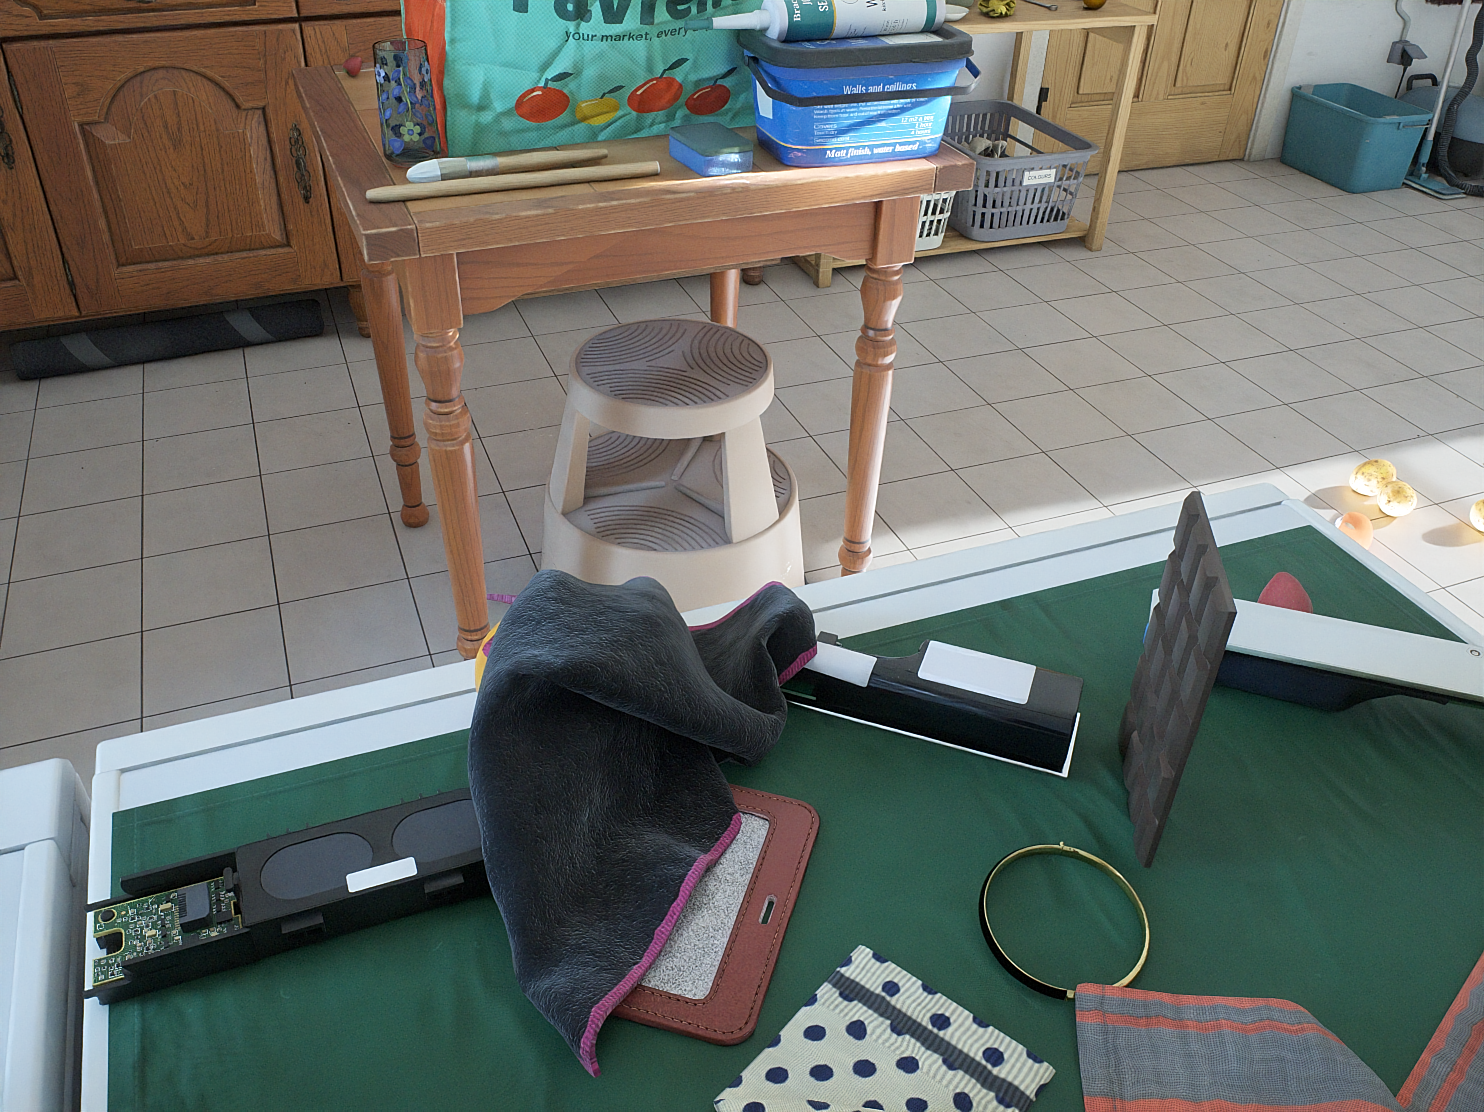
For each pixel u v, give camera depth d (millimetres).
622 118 1441
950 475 2279
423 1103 361
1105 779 479
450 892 414
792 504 1764
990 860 444
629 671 437
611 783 443
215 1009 385
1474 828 462
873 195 1400
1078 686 484
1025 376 2618
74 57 2132
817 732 496
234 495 2156
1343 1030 390
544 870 407
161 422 2358
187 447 2285
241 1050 373
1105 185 3115
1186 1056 380
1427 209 3600
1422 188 3729
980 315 2867
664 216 1313
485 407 2440
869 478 1706
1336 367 2704
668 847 431
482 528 2094
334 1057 373
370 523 2097
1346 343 2808
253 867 409
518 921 395
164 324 2534
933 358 2675
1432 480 2317
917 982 398
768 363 1684
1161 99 3665
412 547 2043
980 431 2417
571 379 1650
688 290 2936
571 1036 366
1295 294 3034
